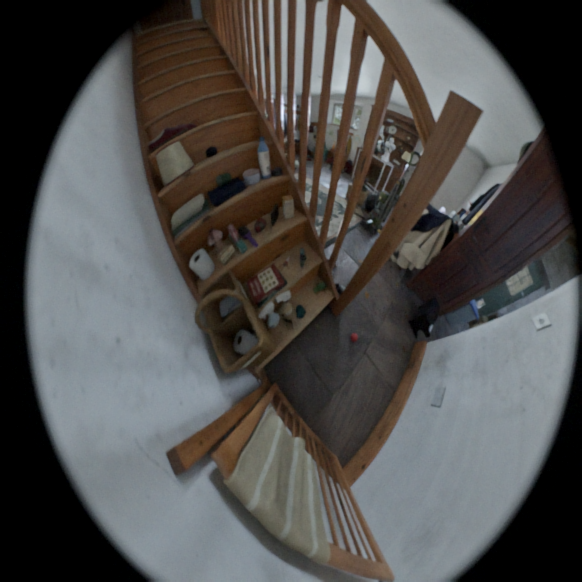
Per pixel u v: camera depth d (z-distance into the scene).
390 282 1.279
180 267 0.390
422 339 0.991
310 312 0.875
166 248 0.319
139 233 0.159
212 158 0.372
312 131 3.003
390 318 1.089
